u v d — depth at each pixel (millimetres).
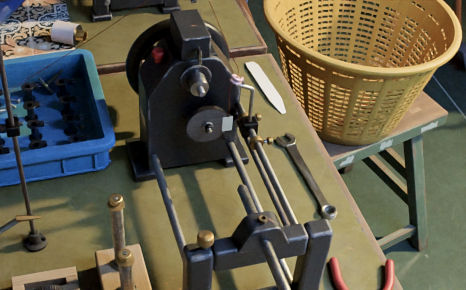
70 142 1046
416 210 1837
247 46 1329
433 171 2182
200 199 1035
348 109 1431
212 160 1097
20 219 748
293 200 1047
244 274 941
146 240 972
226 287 923
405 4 1590
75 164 1035
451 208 2069
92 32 1331
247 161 1090
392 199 2081
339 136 1563
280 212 894
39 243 945
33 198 1012
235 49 1322
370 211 2040
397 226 2003
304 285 840
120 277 835
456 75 2573
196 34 921
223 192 1049
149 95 958
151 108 973
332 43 1682
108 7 1349
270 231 746
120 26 1351
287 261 962
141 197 1030
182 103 984
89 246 956
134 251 913
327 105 1443
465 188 2135
